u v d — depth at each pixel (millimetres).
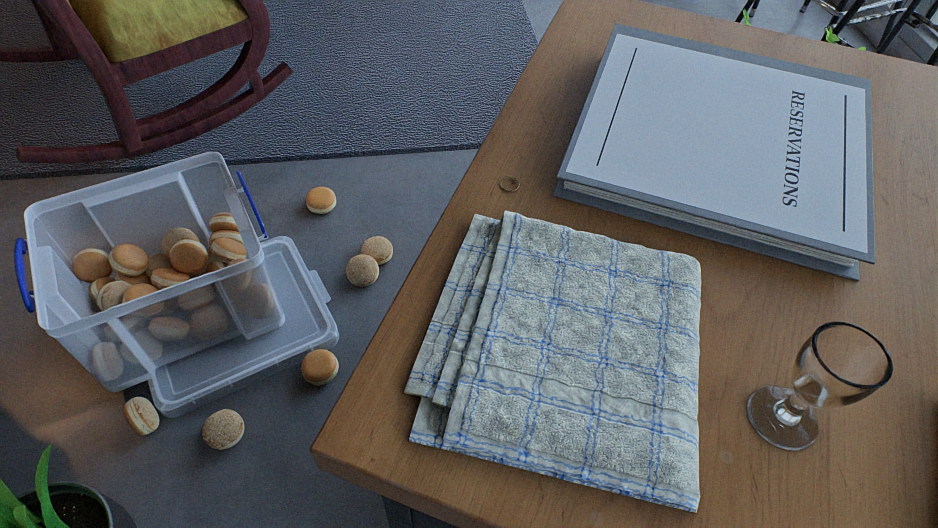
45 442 1360
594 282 524
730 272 557
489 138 660
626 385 464
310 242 1747
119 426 1389
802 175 592
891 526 422
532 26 2491
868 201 574
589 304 509
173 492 1303
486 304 505
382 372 481
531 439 437
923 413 476
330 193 1801
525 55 2350
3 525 913
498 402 451
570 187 607
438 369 475
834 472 444
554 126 677
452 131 2055
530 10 2580
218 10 1792
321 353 1465
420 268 547
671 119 635
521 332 490
